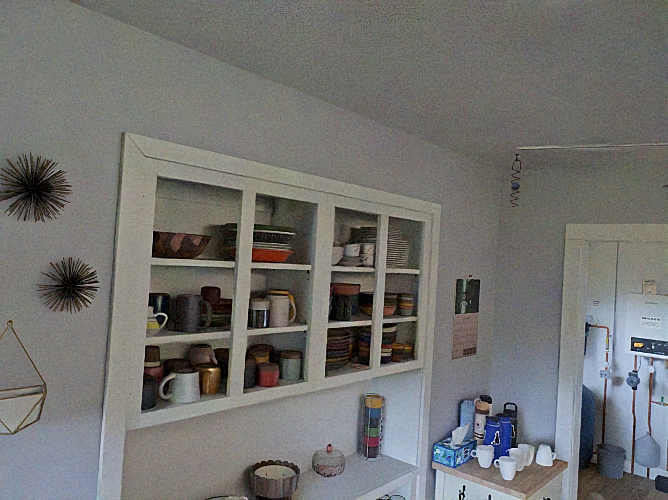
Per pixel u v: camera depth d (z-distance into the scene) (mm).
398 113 2101
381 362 2392
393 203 2326
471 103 1916
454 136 2418
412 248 2640
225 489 2074
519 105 1905
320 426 2482
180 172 1539
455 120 2152
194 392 1626
